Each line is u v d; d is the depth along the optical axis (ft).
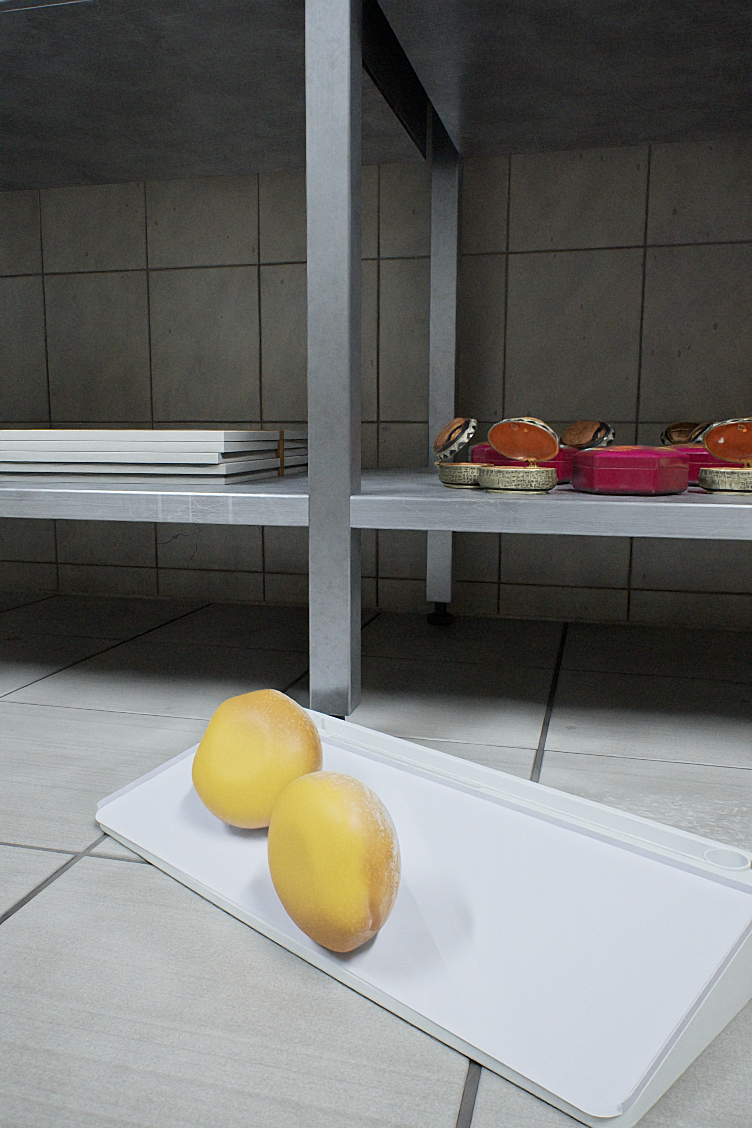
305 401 4.879
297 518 2.699
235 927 1.798
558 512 2.503
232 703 2.075
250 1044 1.456
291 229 4.765
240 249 4.850
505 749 2.801
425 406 4.718
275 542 5.039
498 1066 1.377
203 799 2.021
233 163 4.269
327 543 2.681
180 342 5.013
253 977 1.634
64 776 2.576
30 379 5.283
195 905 1.880
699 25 2.801
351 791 1.568
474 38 2.898
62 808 2.359
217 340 4.957
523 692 3.409
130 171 4.406
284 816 1.614
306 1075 1.387
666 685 3.508
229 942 1.745
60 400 5.253
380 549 4.891
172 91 3.359
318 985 1.611
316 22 2.475
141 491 2.823
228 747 2.007
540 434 2.773
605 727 3.016
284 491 2.794
